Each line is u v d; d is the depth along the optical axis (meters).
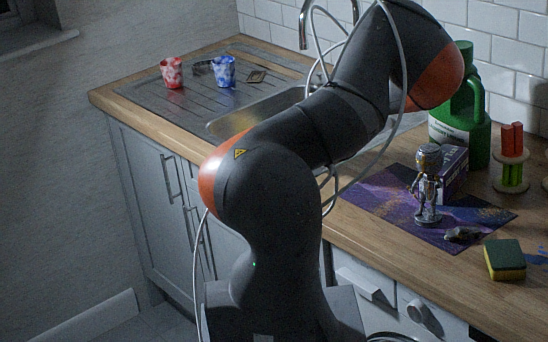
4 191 2.580
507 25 1.940
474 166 1.899
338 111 1.428
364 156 2.032
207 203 1.435
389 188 1.888
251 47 2.754
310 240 1.391
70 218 2.765
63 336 2.915
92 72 2.609
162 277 2.892
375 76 1.462
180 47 2.772
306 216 1.358
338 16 2.424
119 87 2.604
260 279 1.434
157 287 3.086
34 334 2.855
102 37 2.584
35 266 2.753
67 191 2.718
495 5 1.944
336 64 1.462
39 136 2.582
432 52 1.496
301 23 2.089
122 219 2.896
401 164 1.974
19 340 2.827
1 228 2.623
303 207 1.350
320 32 2.524
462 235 1.669
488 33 1.998
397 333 1.863
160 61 2.549
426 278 1.593
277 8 2.653
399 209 1.809
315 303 1.509
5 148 2.528
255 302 1.471
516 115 2.032
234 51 2.752
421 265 1.630
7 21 2.556
